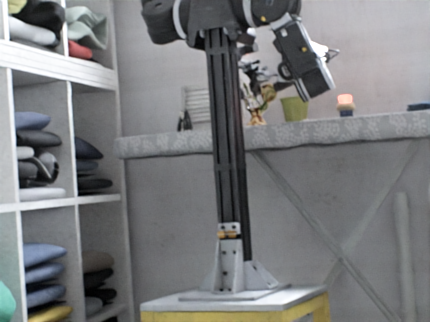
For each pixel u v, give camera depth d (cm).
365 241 274.0
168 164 290.3
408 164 270.9
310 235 278.3
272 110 281.7
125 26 294.4
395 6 272.2
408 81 271.1
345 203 275.6
